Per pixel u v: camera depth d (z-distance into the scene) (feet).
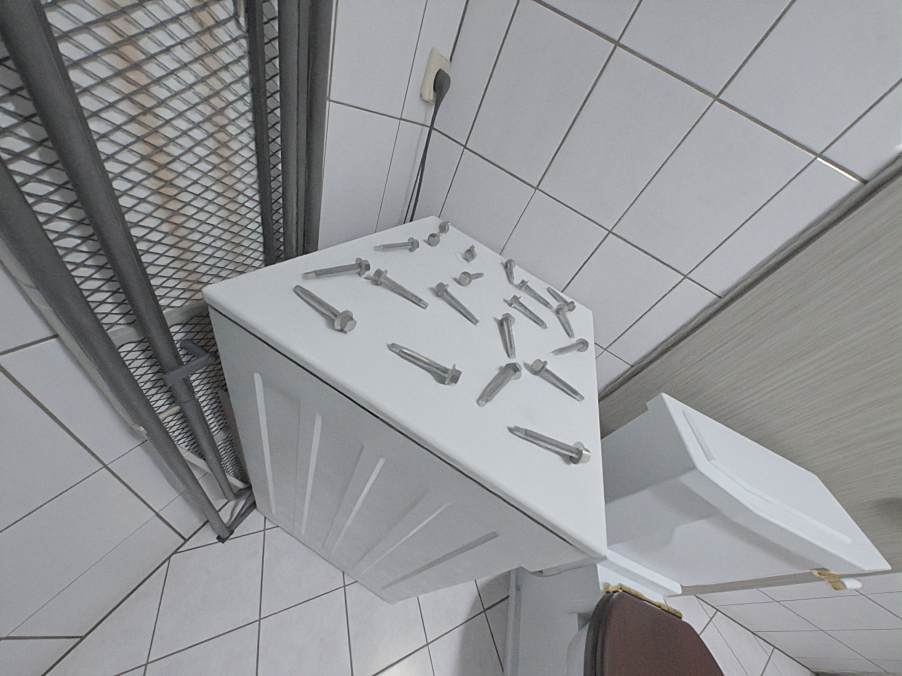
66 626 1.692
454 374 1.057
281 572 2.503
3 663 1.430
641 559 2.265
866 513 2.229
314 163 1.218
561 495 0.954
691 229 1.906
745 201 1.735
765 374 2.081
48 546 1.299
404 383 1.020
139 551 1.920
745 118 1.563
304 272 1.226
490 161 2.151
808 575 2.717
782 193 1.658
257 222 1.253
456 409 1.033
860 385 1.872
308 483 1.643
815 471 2.247
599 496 1.017
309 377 0.993
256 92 0.959
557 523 0.887
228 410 1.684
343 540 2.084
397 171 2.114
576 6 1.582
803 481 1.942
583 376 1.562
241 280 1.049
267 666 2.119
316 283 1.207
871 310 1.683
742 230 1.810
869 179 1.507
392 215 2.416
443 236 2.189
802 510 1.671
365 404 0.940
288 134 1.046
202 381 1.474
